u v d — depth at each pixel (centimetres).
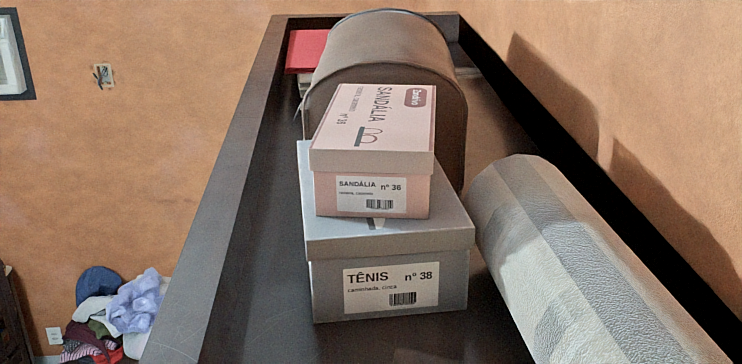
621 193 99.1
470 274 95.4
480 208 89.2
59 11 335.1
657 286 65.7
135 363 363.8
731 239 73.4
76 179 371.8
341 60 114.0
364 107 95.1
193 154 371.0
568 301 65.3
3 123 355.9
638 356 55.8
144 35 343.0
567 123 124.1
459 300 86.9
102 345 362.9
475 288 92.2
